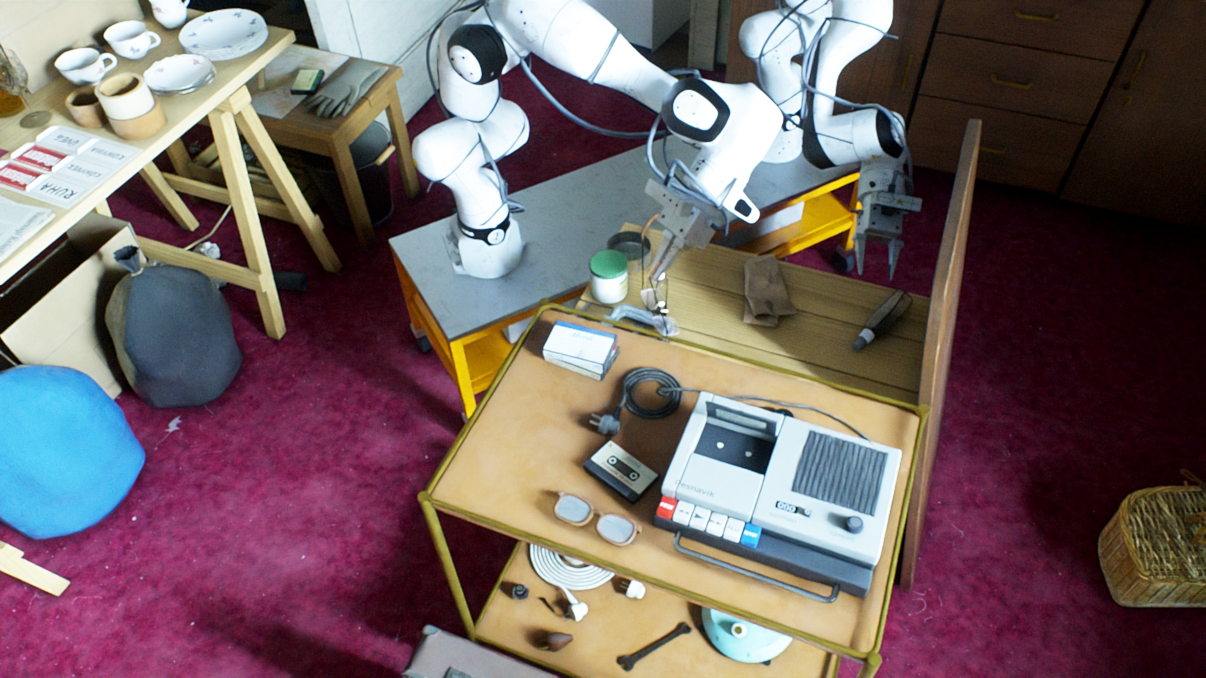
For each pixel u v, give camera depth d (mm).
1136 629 1830
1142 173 2376
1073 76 2263
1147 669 1775
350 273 2599
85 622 1889
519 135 1800
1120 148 2350
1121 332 2381
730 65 2619
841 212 2403
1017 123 2410
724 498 1184
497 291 1975
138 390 2187
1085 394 2243
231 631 1869
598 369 1407
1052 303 2458
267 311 2370
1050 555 1946
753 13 2473
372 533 2019
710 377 1412
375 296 2533
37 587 1946
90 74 1881
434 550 1986
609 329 1486
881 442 1321
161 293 2052
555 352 1412
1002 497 2047
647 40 3347
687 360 1437
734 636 1591
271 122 2364
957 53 2334
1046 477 2081
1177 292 2476
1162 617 1846
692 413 1281
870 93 2512
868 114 1629
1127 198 2444
